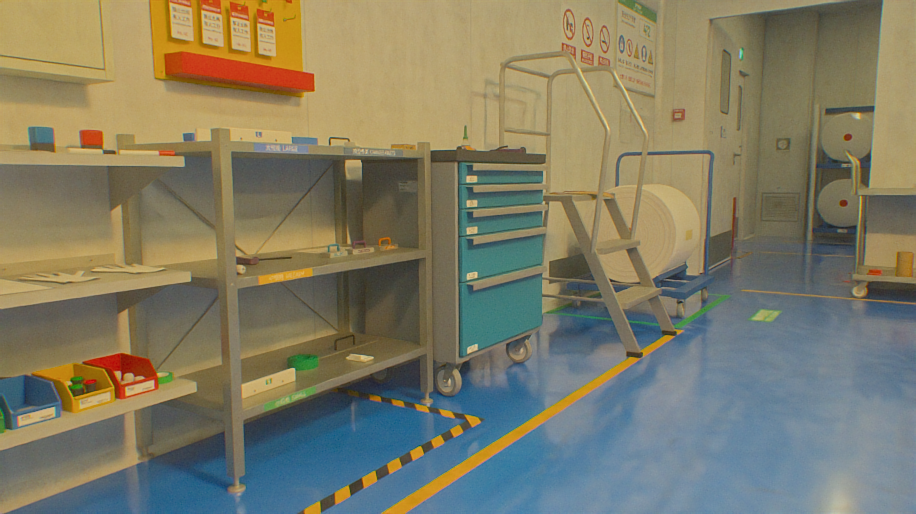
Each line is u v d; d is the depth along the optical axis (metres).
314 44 2.652
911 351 3.391
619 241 3.681
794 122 9.508
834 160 9.120
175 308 2.223
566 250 4.672
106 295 2.033
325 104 2.718
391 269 2.735
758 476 1.992
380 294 2.779
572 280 4.014
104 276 1.773
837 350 3.412
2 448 1.506
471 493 1.889
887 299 4.792
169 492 1.913
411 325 2.710
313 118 2.670
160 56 2.116
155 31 2.098
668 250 4.177
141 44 2.077
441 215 2.579
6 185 1.798
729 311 4.394
